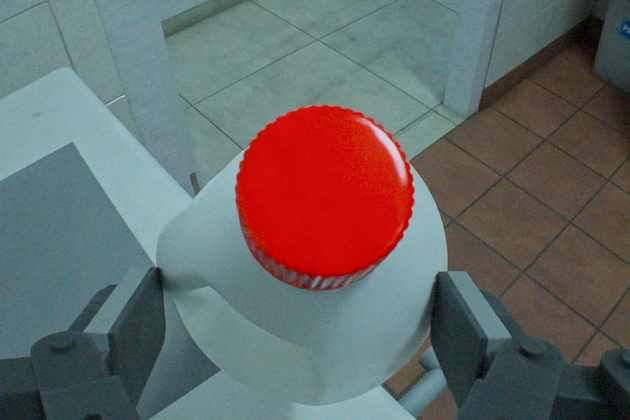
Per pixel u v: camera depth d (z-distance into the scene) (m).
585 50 2.117
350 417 0.339
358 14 2.284
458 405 0.115
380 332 0.118
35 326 0.380
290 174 0.078
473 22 1.572
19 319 0.384
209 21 2.274
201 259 0.109
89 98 0.560
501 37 1.649
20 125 0.534
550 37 1.938
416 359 1.273
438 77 1.986
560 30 1.972
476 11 1.540
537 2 1.689
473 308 0.115
